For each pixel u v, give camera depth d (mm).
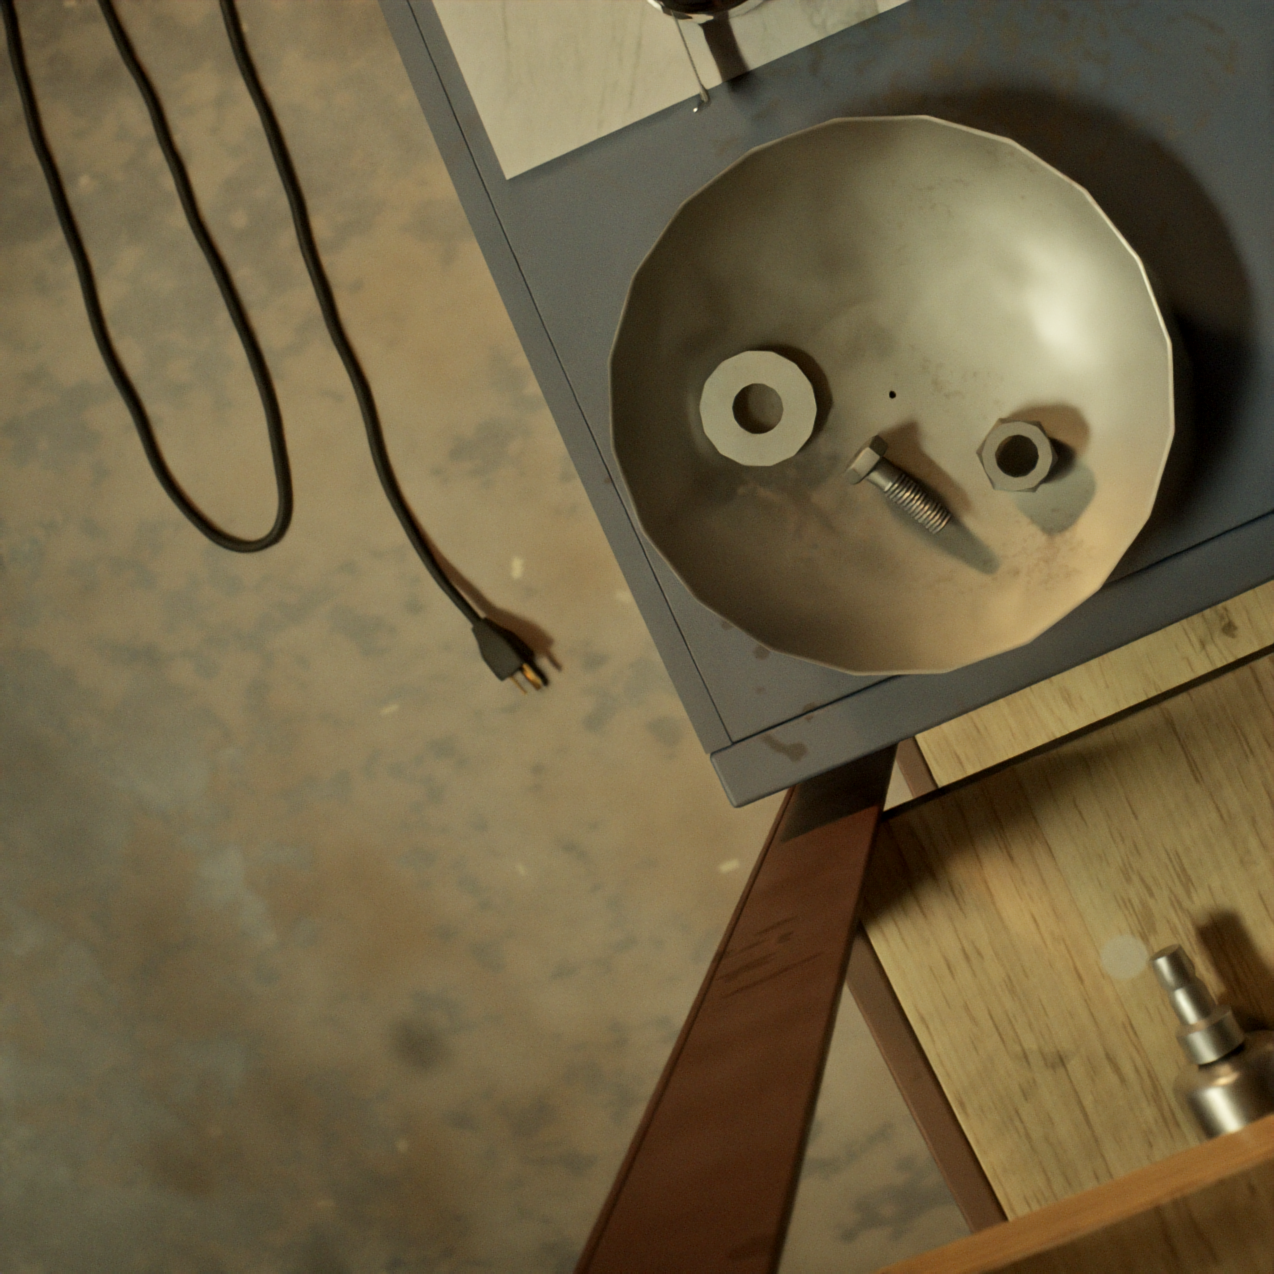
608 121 670
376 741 1565
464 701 1566
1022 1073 686
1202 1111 656
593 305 671
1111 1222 308
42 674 1566
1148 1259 308
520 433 1569
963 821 688
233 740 1565
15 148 1573
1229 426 670
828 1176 1559
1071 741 689
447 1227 1558
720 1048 463
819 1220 1558
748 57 671
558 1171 1559
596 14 671
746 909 599
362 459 1569
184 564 1568
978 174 651
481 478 1569
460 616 1567
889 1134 1560
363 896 1563
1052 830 688
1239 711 688
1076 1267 308
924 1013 687
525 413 1570
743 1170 374
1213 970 687
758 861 661
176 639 1567
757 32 671
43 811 1564
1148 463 643
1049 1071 686
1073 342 660
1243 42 672
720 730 668
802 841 665
